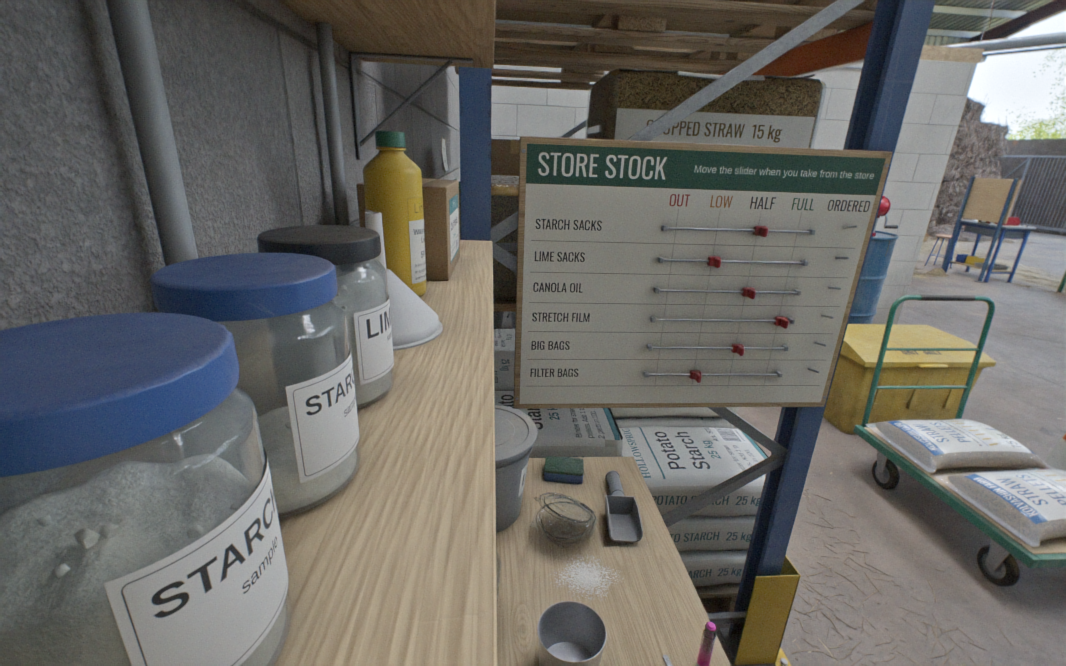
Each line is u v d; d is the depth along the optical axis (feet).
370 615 0.665
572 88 8.660
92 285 0.992
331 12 1.934
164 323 0.540
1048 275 28.073
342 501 0.876
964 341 10.679
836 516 8.157
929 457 7.830
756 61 3.655
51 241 0.899
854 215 3.942
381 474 0.952
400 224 1.927
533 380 4.220
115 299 1.053
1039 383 13.625
